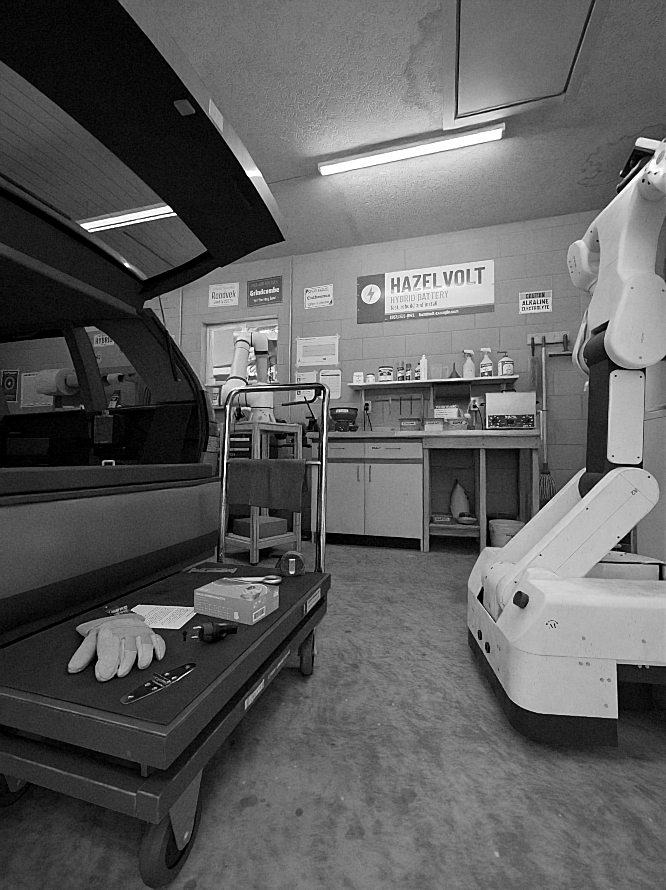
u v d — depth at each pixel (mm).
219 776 843
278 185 2887
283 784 824
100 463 1954
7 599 898
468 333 3380
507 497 3240
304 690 1156
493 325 3325
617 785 828
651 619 882
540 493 3088
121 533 1201
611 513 1050
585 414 3102
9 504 915
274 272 3936
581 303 3142
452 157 2606
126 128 1189
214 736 694
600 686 884
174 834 621
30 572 944
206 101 1132
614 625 888
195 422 2078
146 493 1314
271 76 2060
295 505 1415
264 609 954
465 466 3329
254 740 951
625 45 1892
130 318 1962
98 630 776
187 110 1120
